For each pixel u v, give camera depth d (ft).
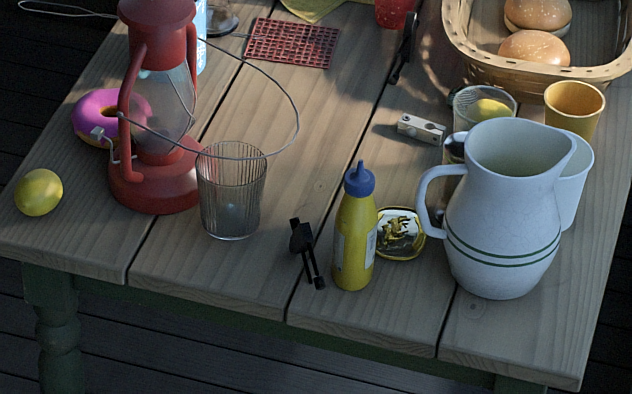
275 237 6.860
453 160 6.716
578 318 6.588
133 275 6.686
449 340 6.471
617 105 7.602
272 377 9.577
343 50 7.823
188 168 6.908
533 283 6.610
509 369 6.425
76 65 11.653
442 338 6.478
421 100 7.568
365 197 6.408
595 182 7.199
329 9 8.054
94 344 9.709
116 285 7.042
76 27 11.981
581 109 7.257
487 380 6.777
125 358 9.638
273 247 6.815
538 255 6.462
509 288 6.559
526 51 7.597
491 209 6.354
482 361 6.438
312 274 6.708
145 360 9.633
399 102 7.551
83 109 7.225
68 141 7.253
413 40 7.729
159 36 6.466
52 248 6.756
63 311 7.133
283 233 6.880
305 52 7.783
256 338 9.798
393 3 7.838
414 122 7.346
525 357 6.421
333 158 7.244
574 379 6.363
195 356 9.672
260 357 9.716
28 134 11.081
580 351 6.457
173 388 9.484
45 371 7.434
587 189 7.163
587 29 8.003
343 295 6.627
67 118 7.369
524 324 6.552
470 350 6.437
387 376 9.619
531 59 7.575
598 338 9.913
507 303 6.633
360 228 6.438
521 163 6.596
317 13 8.026
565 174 7.030
